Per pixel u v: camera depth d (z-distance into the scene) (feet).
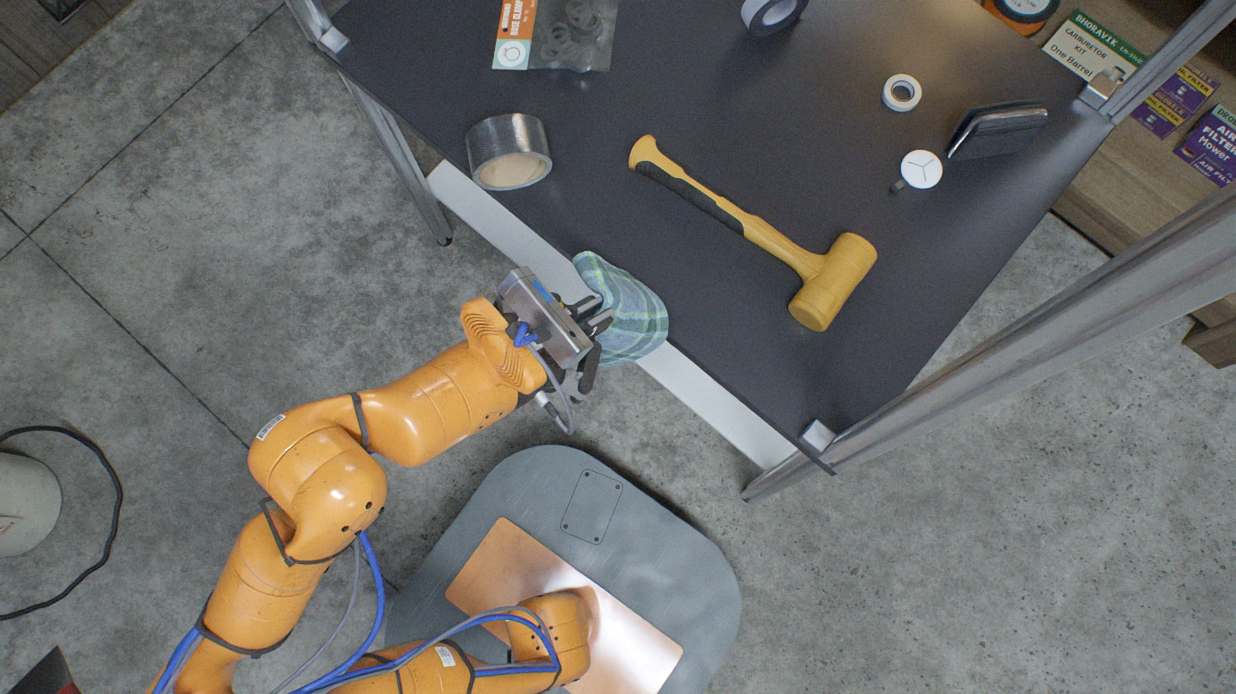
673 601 4.568
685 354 3.516
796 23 3.786
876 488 5.679
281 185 6.138
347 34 3.767
